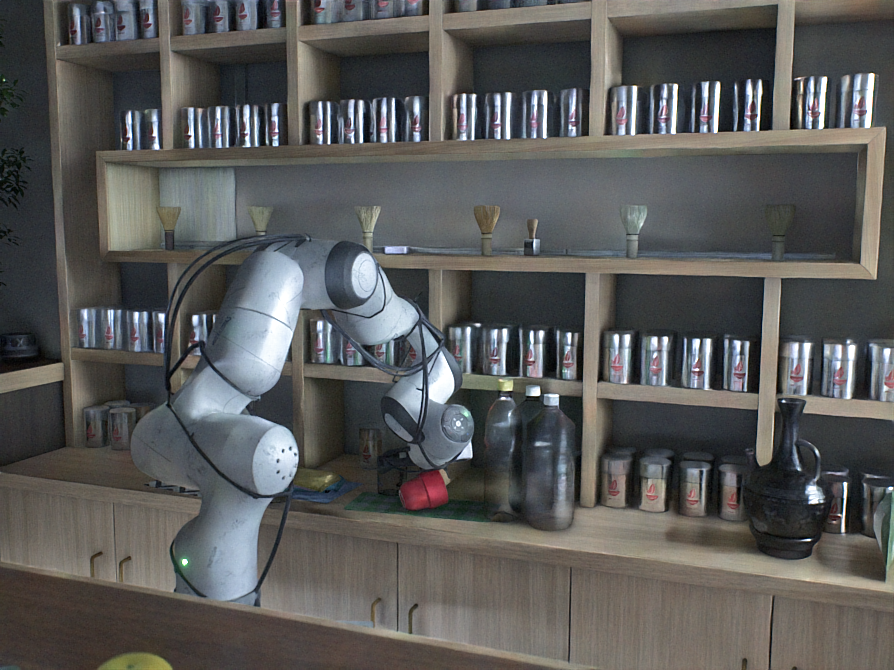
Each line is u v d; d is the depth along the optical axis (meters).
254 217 2.127
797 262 1.646
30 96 2.320
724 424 1.961
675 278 1.962
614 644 1.643
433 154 1.857
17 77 2.327
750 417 1.940
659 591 1.601
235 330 1.203
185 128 2.126
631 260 1.734
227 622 0.812
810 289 1.867
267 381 1.222
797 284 1.875
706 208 1.867
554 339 1.963
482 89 2.066
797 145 1.611
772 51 1.840
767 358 1.715
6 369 2.215
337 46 2.048
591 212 1.952
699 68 1.894
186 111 2.118
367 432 2.143
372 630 0.797
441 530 1.731
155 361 2.230
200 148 2.050
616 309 2.016
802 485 1.557
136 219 2.265
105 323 2.278
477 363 2.023
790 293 1.882
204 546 1.158
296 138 2.017
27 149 2.343
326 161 2.076
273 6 2.010
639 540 1.680
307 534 1.851
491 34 1.911
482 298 2.125
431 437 1.607
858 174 1.720
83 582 0.901
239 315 1.211
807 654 1.523
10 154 2.366
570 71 1.991
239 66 2.271
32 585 0.893
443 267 1.874
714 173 1.853
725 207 1.853
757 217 1.833
